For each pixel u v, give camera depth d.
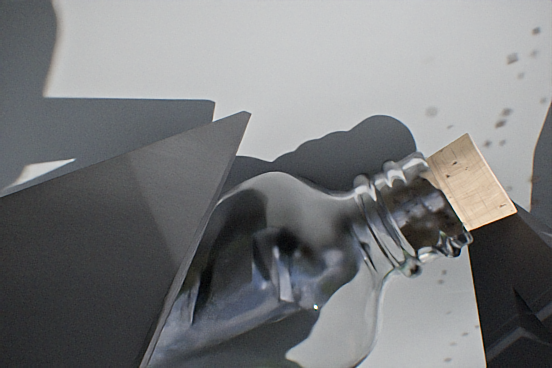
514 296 0.087
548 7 0.095
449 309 0.136
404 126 0.107
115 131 0.106
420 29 0.096
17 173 0.111
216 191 0.066
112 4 0.093
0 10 0.093
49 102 0.103
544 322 0.079
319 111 0.105
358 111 0.105
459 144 0.087
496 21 0.096
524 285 0.085
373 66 0.100
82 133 0.106
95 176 0.055
